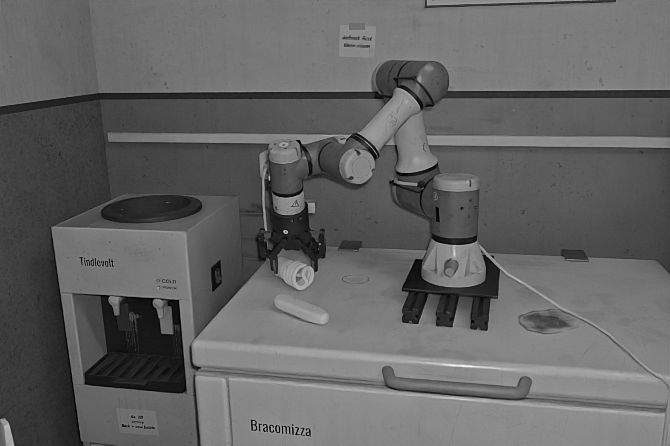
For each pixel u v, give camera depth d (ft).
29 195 4.896
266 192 5.723
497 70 5.070
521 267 4.769
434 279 4.119
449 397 3.468
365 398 3.565
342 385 3.591
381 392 3.539
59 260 4.653
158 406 4.821
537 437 3.423
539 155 5.178
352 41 5.227
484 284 4.109
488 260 4.628
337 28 5.227
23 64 4.779
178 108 5.678
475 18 5.001
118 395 4.867
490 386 3.233
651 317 3.869
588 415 3.333
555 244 5.340
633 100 4.933
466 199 3.986
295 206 4.090
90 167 5.691
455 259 4.056
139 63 5.639
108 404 4.908
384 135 3.804
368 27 5.173
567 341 3.581
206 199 5.349
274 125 5.546
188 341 4.619
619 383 3.235
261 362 3.613
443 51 5.112
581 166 5.136
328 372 3.545
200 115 5.655
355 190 5.557
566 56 4.944
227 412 3.782
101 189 5.879
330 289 4.412
